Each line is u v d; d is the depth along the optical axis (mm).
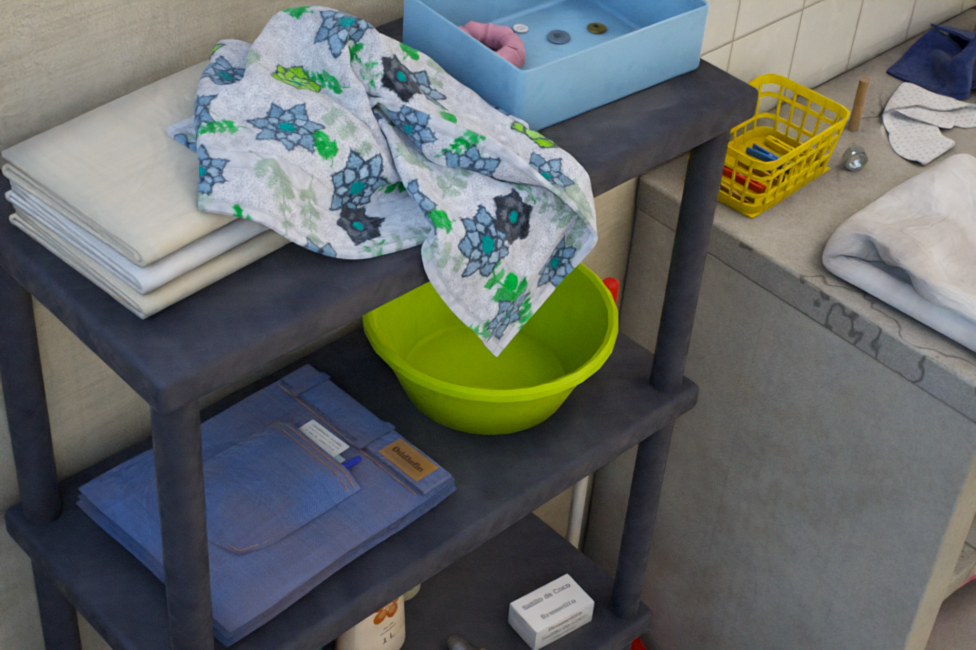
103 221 1199
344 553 1538
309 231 1274
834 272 1961
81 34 1376
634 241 2180
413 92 1355
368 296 1286
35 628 1736
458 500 1633
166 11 1428
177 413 1218
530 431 1719
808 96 2139
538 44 1585
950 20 2509
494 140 1404
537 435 1715
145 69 1445
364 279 1282
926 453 1936
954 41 2376
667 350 1747
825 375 2010
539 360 1808
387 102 1335
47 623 1664
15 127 1378
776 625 2283
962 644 2664
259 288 1264
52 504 1559
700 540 2336
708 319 2131
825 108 2278
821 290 1952
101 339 1214
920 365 1880
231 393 1764
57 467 1631
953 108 2278
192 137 1286
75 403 1601
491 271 1363
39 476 1527
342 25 1330
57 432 1605
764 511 2203
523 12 1630
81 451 1643
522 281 1394
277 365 1795
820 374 2016
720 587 2345
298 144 1271
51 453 1528
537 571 2078
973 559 2210
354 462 1619
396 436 1657
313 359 1786
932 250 1955
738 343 2106
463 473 1663
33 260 1272
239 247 1267
